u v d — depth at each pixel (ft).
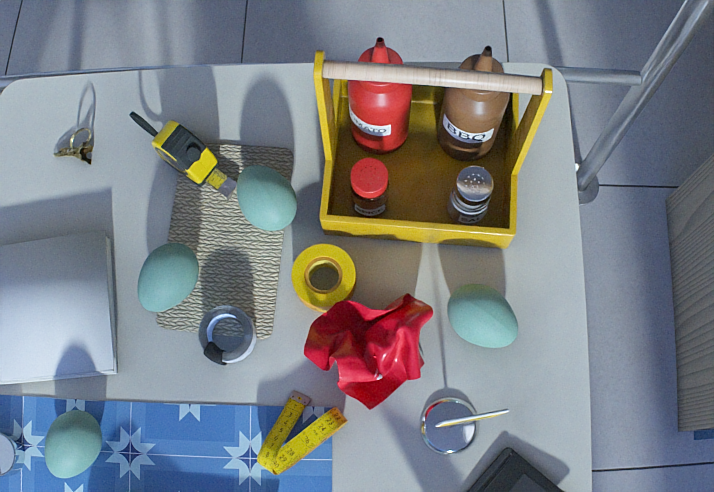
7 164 2.909
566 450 2.559
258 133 2.894
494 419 2.597
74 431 2.444
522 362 2.643
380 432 2.601
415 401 2.623
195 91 2.951
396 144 2.772
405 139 2.821
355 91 2.462
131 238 2.808
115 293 2.757
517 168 2.576
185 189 2.841
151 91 2.959
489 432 2.586
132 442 2.614
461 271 2.733
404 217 2.771
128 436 2.620
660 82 3.678
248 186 2.644
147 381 2.671
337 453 2.587
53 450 2.434
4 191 2.879
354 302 2.591
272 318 2.707
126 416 2.638
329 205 2.698
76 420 2.471
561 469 2.542
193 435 2.615
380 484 2.555
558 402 2.602
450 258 2.746
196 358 2.687
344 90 2.854
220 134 2.899
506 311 2.524
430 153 2.830
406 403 2.623
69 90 2.980
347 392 2.577
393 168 2.820
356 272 2.746
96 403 2.653
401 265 2.746
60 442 2.428
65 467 2.442
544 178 2.811
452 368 2.647
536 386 2.619
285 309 2.721
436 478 2.553
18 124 2.951
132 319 2.730
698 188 4.670
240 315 2.624
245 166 2.855
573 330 2.665
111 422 2.634
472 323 2.505
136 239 2.806
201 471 2.582
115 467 2.592
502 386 2.624
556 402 2.602
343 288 2.626
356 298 2.722
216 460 2.590
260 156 2.862
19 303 2.686
